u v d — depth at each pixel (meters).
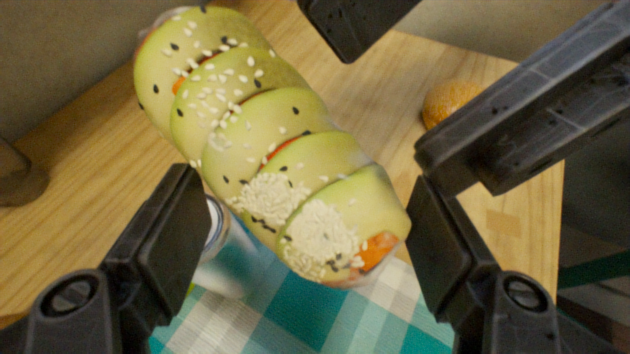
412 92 0.464
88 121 0.427
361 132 0.418
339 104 0.449
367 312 0.286
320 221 0.079
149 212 0.071
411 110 0.442
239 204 0.084
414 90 0.466
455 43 0.571
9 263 0.315
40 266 0.314
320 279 0.086
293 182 0.080
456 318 0.075
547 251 0.325
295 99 0.085
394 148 0.402
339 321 0.282
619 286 1.101
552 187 0.369
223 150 0.080
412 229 0.101
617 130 0.660
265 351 0.268
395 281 0.302
